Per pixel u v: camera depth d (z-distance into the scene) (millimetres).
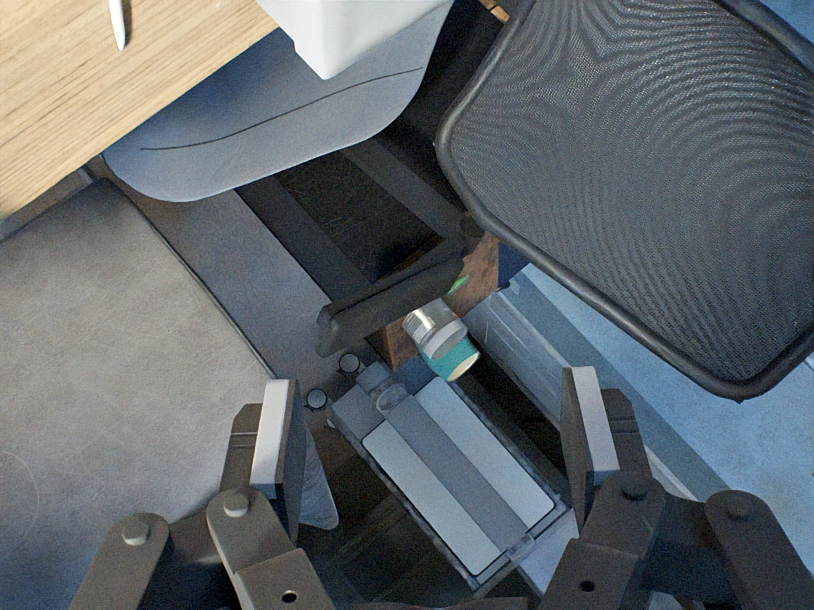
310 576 184
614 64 1209
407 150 1683
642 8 1140
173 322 1333
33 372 1307
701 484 2831
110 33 516
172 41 552
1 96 498
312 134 1319
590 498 216
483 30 1755
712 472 2700
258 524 203
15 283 1355
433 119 1700
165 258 1368
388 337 1790
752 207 1214
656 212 1281
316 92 1272
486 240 1753
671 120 1214
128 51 534
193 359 1316
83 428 1281
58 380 1303
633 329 1318
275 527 202
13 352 1318
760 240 1226
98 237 1378
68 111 538
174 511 1258
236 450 229
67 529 1242
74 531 1241
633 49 1182
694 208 1255
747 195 1210
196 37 562
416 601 5987
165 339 1324
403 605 187
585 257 1335
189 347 1321
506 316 3459
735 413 2733
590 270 1337
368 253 1624
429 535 3532
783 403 2737
